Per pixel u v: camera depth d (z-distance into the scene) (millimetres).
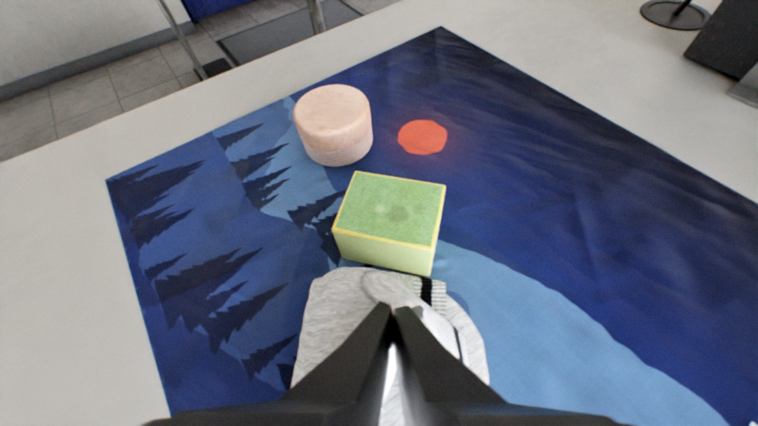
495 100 284
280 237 216
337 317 147
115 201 243
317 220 222
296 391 68
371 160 252
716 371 160
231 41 2175
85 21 1920
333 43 355
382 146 260
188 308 192
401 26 368
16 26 1773
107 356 180
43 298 202
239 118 289
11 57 1837
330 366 76
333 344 148
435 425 58
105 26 1986
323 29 1492
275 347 177
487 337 174
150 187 249
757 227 202
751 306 176
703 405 152
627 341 170
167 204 238
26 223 236
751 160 233
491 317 180
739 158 235
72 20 1886
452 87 298
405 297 113
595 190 224
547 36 340
